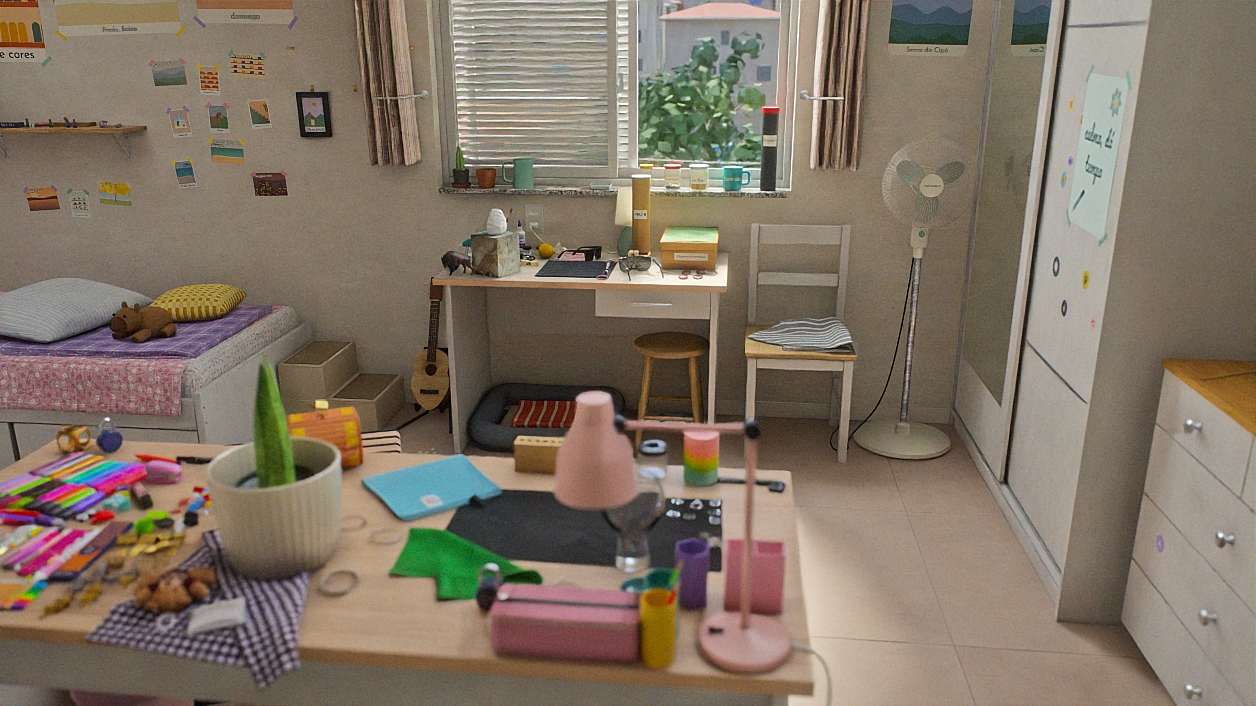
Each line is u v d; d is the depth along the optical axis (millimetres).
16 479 1890
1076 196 2784
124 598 1503
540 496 1833
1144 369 2488
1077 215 2771
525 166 4004
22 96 4229
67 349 3591
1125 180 2354
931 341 4071
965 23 3681
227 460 1607
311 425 1902
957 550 3123
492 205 4122
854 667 2539
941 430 4094
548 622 1330
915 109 3797
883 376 4142
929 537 3206
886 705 2392
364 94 3905
